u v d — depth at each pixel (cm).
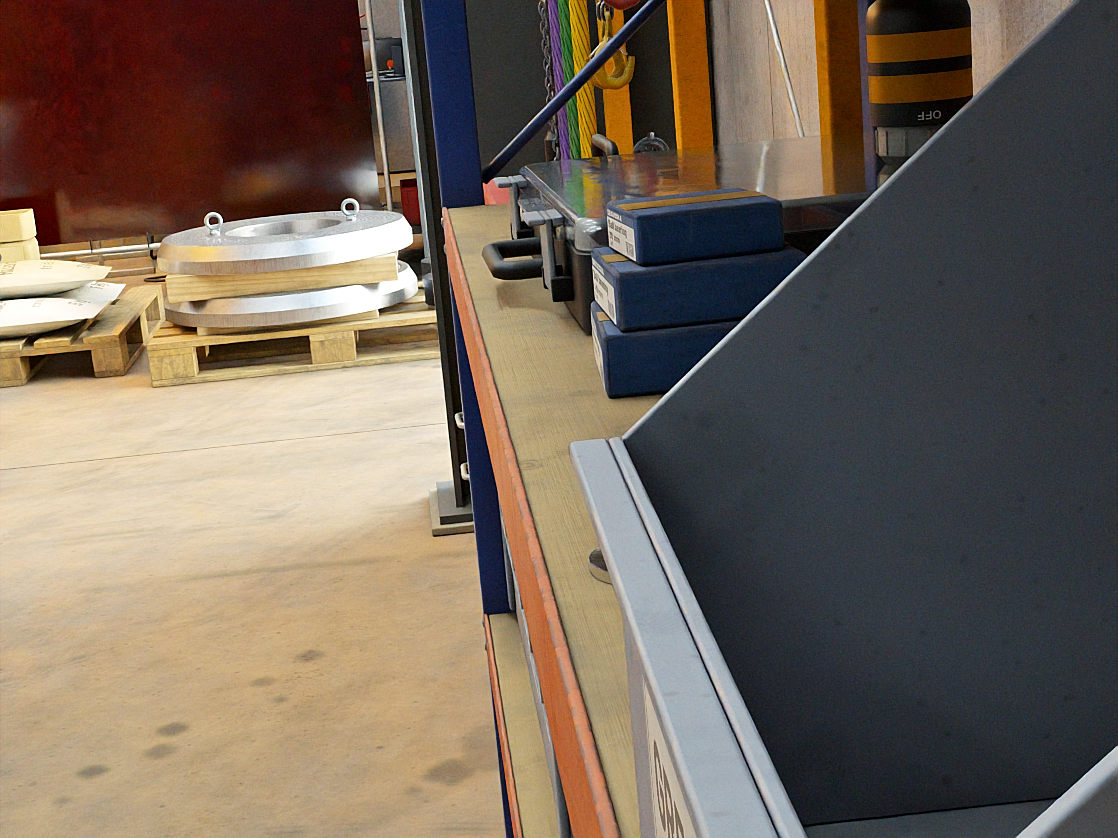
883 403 36.3
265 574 377.7
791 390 36.1
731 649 37.3
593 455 35.0
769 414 36.2
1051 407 36.6
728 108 378.9
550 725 58.5
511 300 111.7
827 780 38.1
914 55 104.8
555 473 70.1
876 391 36.3
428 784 268.4
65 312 612.4
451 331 400.5
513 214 123.7
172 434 516.9
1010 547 37.2
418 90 379.2
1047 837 15.8
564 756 51.8
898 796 38.3
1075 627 37.7
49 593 378.1
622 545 29.2
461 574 366.0
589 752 43.7
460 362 169.3
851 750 38.0
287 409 536.5
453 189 165.5
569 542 61.1
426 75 387.5
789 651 37.4
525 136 167.3
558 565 58.7
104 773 283.2
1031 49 34.9
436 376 565.3
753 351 35.9
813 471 36.5
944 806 38.5
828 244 35.5
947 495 36.9
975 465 36.8
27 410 568.9
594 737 45.1
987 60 209.8
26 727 305.2
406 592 357.8
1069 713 38.2
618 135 368.7
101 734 299.1
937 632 37.5
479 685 305.5
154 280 835.8
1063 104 35.2
